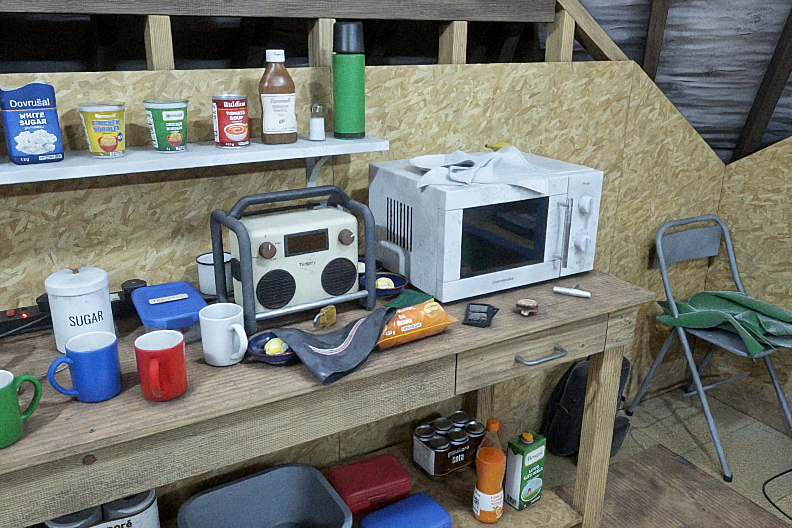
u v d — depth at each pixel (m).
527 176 1.524
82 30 1.743
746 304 2.430
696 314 2.291
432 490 1.855
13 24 1.646
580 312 1.463
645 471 2.293
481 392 2.119
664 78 2.391
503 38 2.162
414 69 1.772
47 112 1.257
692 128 2.396
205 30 1.888
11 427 0.977
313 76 1.639
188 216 1.586
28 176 1.218
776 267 2.440
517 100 1.971
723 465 2.246
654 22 2.043
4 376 1.003
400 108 1.785
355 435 2.034
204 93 1.523
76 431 1.018
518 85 1.957
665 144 2.349
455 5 1.790
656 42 2.114
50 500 1.007
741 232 2.539
